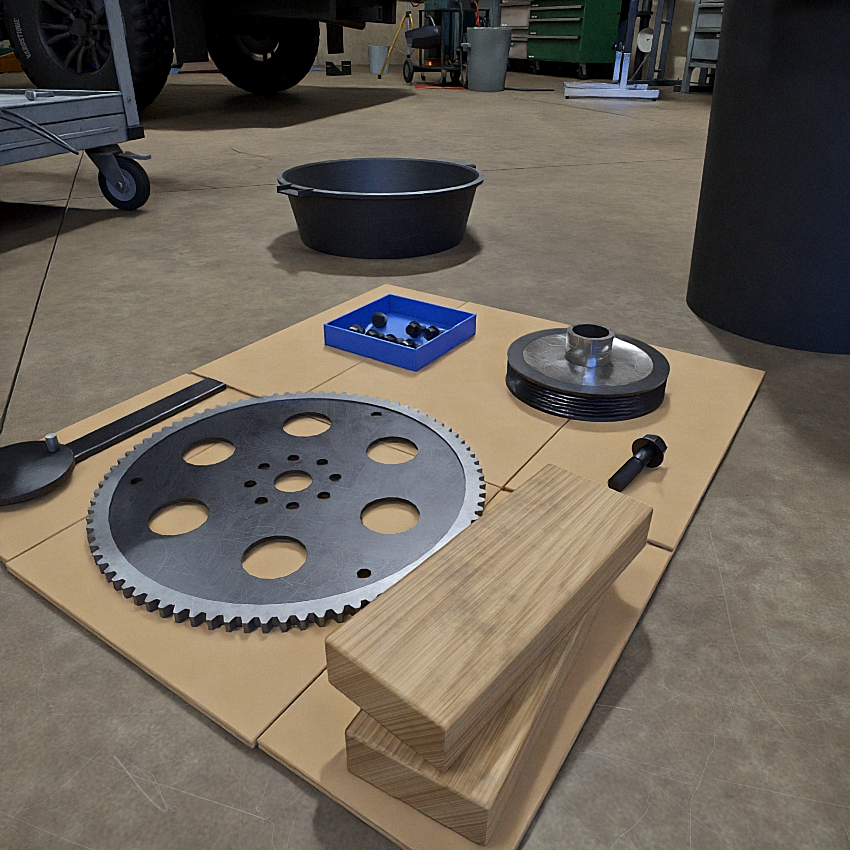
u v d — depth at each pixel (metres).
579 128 3.148
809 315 0.912
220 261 1.283
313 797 0.385
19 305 1.075
